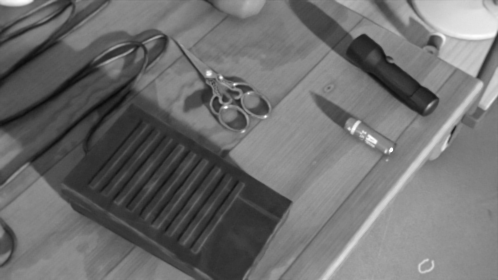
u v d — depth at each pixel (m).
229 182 0.563
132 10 0.715
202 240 0.534
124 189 0.544
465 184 1.503
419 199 1.479
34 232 0.572
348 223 0.584
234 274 0.526
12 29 0.696
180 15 0.713
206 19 0.711
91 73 0.667
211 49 0.689
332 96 0.660
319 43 0.697
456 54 1.420
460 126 1.465
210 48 0.689
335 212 0.590
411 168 0.618
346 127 0.629
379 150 0.619
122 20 0.707
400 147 0.629
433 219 1.453
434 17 1.452
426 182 1.503
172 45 0.690
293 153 0.622
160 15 0.712
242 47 0.691
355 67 0.681
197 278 0.535
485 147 1.558
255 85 0.665
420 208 1.466
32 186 0.596
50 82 0.660
